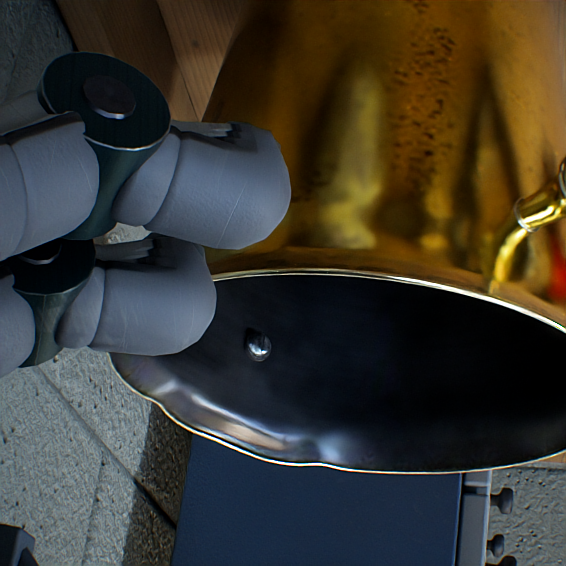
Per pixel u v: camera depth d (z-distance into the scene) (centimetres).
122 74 11.7
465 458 51.5
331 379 54.1
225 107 44.0
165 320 12.6
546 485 124.6
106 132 11.0
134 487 68.6
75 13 50.6
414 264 36.0
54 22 51.5
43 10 50.5
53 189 10.5
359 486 66.1
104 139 10.9
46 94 10.9
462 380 52.6
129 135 11.1
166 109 11.7
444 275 35.7
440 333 54.0
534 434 48.7
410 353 54.2
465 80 41.2
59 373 55.4
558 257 39.6
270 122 41.1
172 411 50.2
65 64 11.4
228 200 11.8
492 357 51.9
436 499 65.0
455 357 53.2
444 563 63.1
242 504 66.6
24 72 48.9
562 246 40.2
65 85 11.2
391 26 42.2
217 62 64.2
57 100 11.0
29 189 10.3
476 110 40.6
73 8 50.3
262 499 66.6
